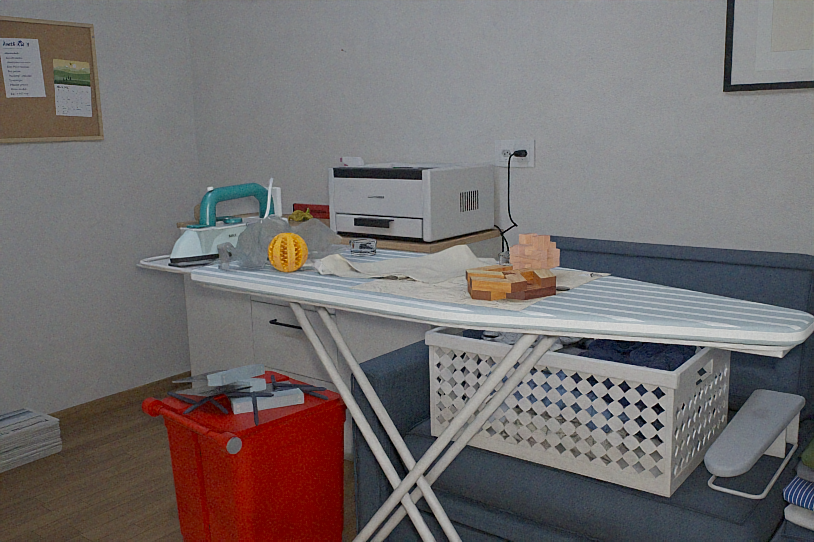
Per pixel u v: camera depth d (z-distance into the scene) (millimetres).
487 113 2601
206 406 2094
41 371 3085
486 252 2570
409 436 1896
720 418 1760
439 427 1827
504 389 1322
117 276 3307
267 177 3303
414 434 1884
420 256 1513
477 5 2560
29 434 2801
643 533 1527
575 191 2451
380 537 1562
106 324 3287
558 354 1602
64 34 3023
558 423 1635
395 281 1273
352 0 2874
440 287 1216
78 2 3063
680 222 2265
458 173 2411
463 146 2679
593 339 1870
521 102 2517
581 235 2462
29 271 3010
